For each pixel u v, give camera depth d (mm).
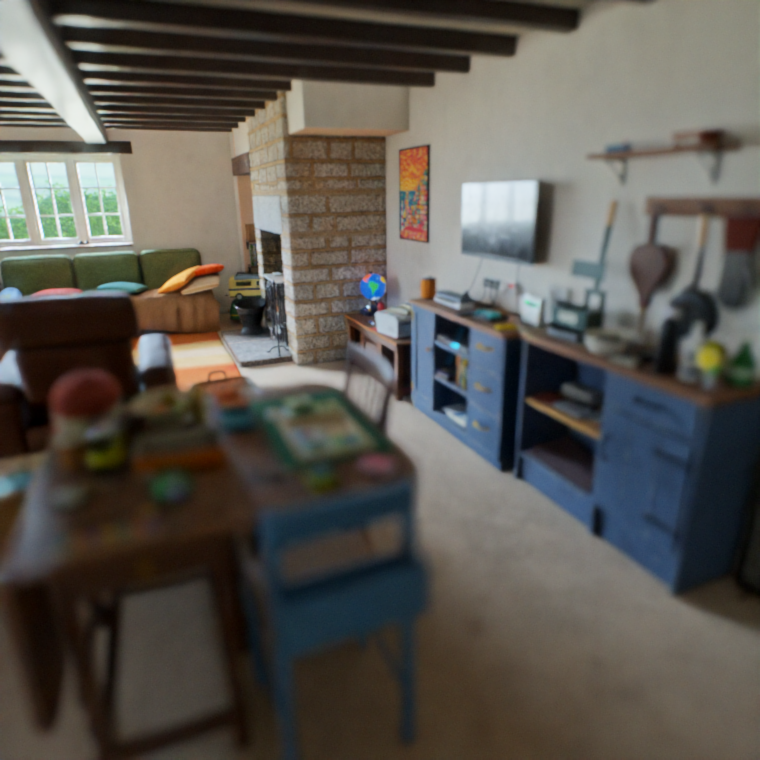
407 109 4173
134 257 6398
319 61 3057
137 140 6268
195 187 6636
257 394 2097
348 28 2624
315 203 4576
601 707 1636
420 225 4234
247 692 1706
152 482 1461
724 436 1907
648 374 2052
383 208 4804
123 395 2826
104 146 6156
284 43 2958
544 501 2724
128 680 1756
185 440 1645
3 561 2052
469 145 3503
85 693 1286
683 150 1989
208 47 2829
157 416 1730
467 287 3758
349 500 1227
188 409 1684
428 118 3932
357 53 3113
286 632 1172
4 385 2610
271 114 4553
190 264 6618
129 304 2618
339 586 1289
